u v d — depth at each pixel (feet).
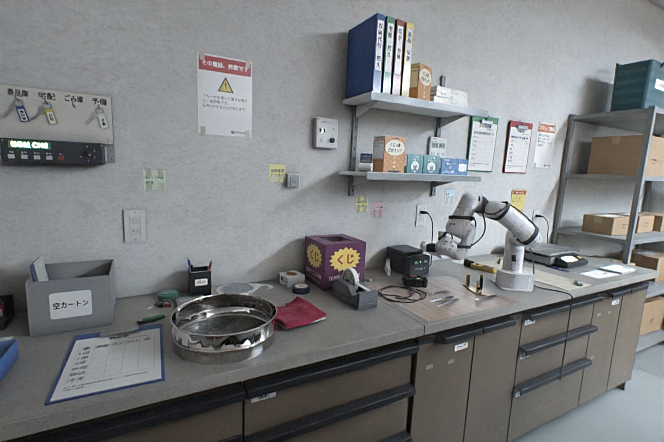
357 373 3.650
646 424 6.164
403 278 5.216
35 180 3.733
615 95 7.784
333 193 5.463
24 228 3.750
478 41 6.411
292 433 3.242
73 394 2.480
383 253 6.114
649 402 6.779
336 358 3.532
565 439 5.725
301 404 3.376
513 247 5.159
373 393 3.799
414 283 5.074
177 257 4.521
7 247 3.708
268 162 4.898
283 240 5.184
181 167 4.383
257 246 5.008
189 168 4.428
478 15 6.316
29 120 3.607
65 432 2.445
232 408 3.041
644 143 6.875
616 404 6.673
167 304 4.046
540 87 7.439
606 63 8.465
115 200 4.103
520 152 7.379
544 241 8.376
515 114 7.195
